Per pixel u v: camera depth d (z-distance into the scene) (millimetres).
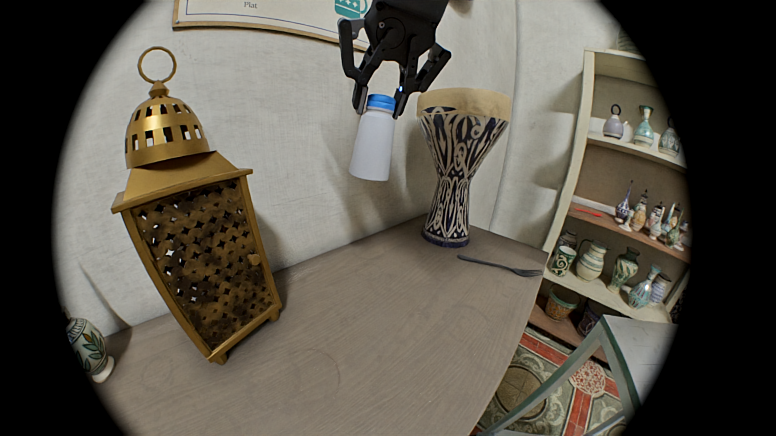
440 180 471
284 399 181
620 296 696
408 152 558
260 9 209
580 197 926
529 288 339
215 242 181
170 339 222
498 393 793
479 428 658
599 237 877
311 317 294
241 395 177
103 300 181
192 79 202
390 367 223
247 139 289
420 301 327
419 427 159
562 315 971
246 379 196
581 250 982
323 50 309
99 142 139
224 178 170
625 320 223
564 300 1058
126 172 181
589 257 812
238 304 216
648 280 532
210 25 178
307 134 354
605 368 718
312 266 419
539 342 1020
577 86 740
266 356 228
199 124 164
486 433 534
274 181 345
